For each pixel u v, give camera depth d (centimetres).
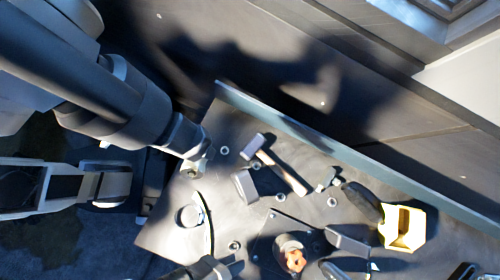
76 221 128.1
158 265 131.6
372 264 64.1
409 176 94.2
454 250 71.0
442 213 72.9
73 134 136.7
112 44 105.0
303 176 66.2
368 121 65.8
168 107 22.7
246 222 60.5
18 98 12.8
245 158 61.2
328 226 64.7
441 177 80.4
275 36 48.8
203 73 88.2
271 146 66.1
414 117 54.0
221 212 59.8
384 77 45.8
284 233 58.2
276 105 85.8
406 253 67.7
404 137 64.9
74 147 135.4
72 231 126.8
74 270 123.4
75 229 127.3
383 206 67.3
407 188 65.5
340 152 61.7
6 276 117.3
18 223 121.5
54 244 124.0
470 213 61.3
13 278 117.7
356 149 92.1
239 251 58.7
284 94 73.7
